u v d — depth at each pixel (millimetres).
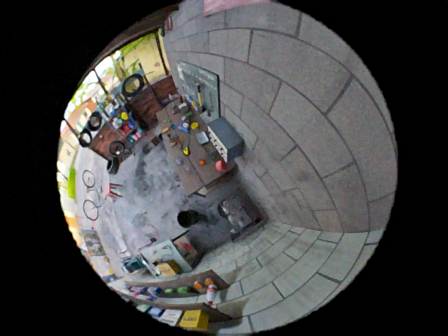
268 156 599
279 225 906
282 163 514
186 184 1065
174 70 1264
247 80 376
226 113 749
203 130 1321
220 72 477
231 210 950
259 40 171
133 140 2051
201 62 536
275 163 571
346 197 206
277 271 340
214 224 1661
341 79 79
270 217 1153
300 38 73
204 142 1219
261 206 1249
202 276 396
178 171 1114
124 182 1826
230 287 362
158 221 1603
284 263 374
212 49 359
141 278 539
